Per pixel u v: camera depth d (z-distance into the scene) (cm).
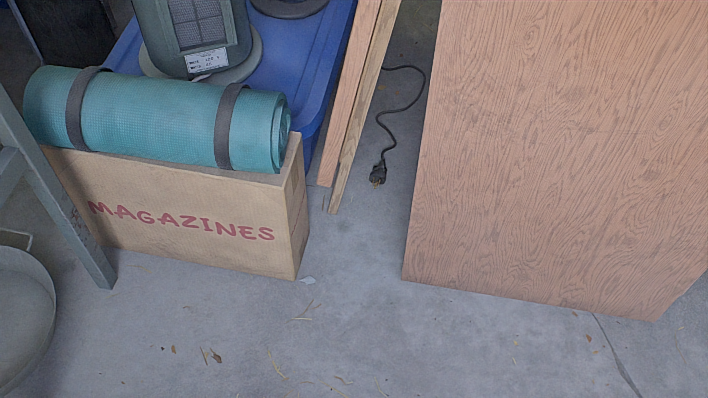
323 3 126.2
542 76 71.3
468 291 113.6
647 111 72.6
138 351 105.9
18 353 105.1
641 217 88.1
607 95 71.8
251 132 85.7
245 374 103.8
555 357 106.5
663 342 108.5
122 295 112.1
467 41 69.3
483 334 108.8
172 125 86.4
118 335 107.5
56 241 118.7
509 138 80.3
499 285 109.9
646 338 108.9
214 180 93.0
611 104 72.7
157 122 86.6
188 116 86.4
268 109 86.3
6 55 149.9
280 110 87.6
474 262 105.4
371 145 134.7
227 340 107.3
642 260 96.2
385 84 146.1
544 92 73.1
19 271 114.3
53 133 89.2
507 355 106.6
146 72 113.1
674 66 67.0
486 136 80.7
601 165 81.2
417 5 164.4
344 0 128.6
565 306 111.6
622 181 82.9
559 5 63.7
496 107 76.4
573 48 67.5
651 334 109.3
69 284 113.3
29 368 100.6
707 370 105.6
